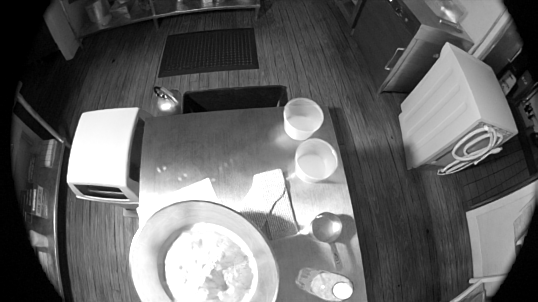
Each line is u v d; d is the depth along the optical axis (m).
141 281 0.418
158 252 0.503
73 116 1.612
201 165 0.664
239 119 0.742
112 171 0.787
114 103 1.721
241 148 0.702
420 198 1.668
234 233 0.555
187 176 0.645
